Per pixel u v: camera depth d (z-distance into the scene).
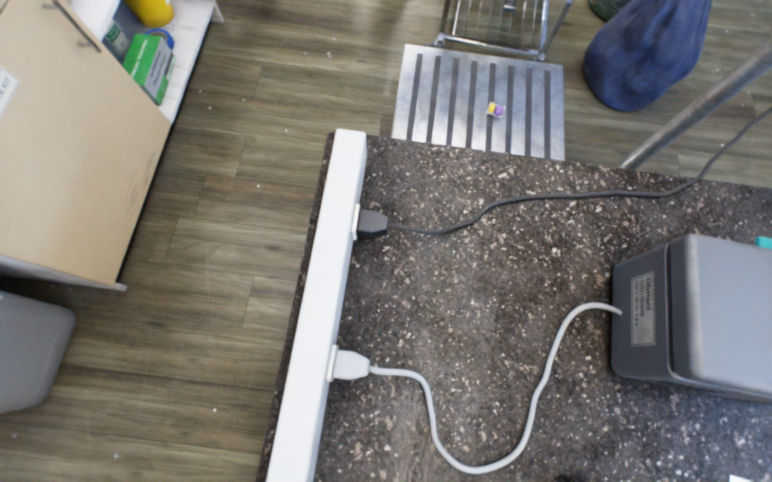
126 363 1.247
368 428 0.392
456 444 0.391
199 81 1.590
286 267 1.369
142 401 1.215
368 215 0.424
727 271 0.330
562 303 0.441
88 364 1.241
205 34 1.665
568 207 0.479
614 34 1.474
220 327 1.295
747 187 0.500
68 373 1.230
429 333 0.424
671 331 0.342
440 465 0.385
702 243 0.337
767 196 0.498
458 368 0.414
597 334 0.433
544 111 1.103
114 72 1.118
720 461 0.398
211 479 1.160
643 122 1.634
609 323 0.437
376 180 0.478
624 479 0.389
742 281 0.328
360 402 0.399
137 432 1.188
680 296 0.334
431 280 0.442
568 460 0.392
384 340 0.419
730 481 0.392
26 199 0.904
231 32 1.675
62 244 1.018
